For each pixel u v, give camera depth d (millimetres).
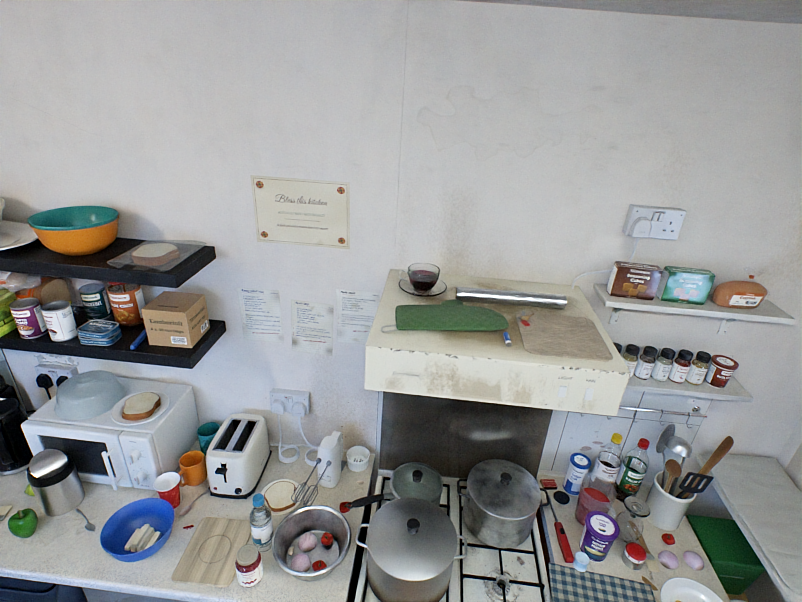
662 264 1366
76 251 1300
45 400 1857
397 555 1257
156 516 1491
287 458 1749
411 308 1156
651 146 1222
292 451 1810
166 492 1491
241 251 1473
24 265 1290
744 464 1602
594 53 1137
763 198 1256
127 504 1454
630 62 1139
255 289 1531
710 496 1766
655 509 1587
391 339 1067
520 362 1017
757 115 1166
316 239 1429
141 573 1349
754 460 1617
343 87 1225
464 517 1567
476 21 1129
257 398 1749
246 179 1364
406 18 1138
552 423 1673
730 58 1116
